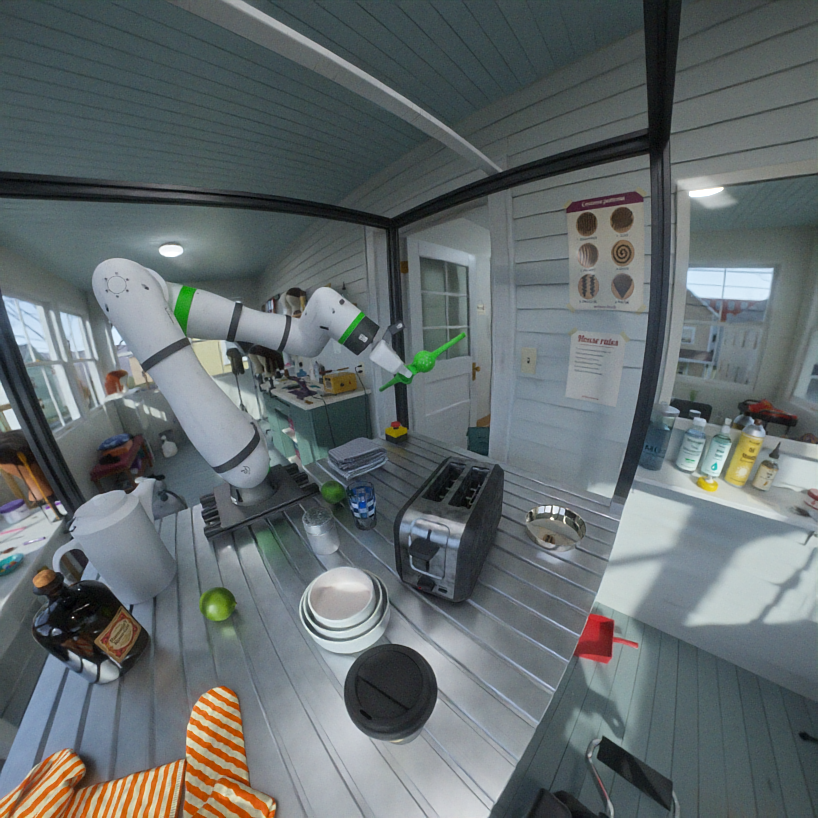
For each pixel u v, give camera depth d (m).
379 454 0.910
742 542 0.595
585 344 0.914
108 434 2.244
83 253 1.367
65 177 0.289
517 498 0.708
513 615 0.382
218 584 0.432
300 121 0.845
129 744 0.164
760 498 0.482
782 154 0.326
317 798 0.158
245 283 3.668
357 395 1.963
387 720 0.160
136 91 0.485
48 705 0.168
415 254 1.781
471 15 0.442
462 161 1.003
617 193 0.654
